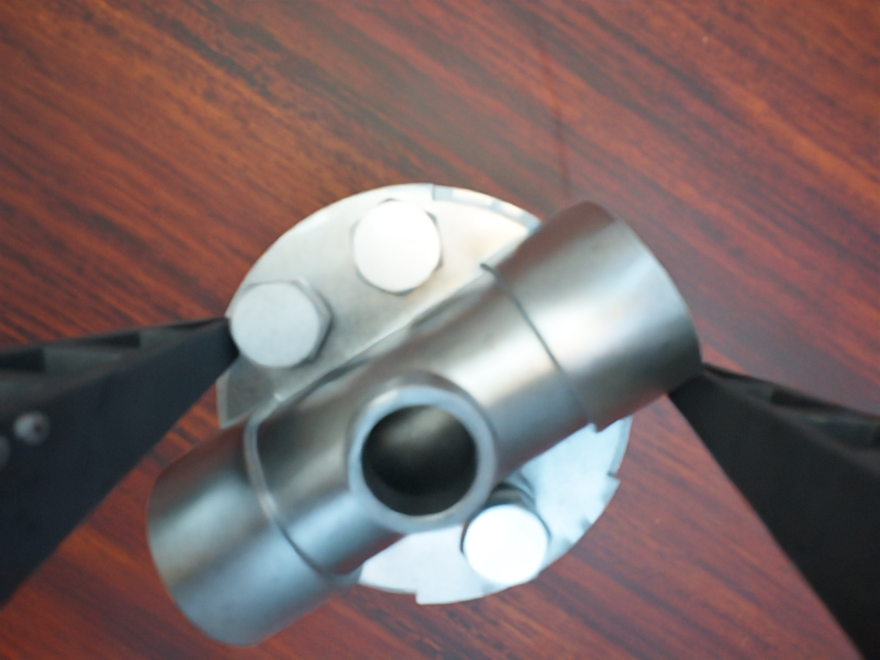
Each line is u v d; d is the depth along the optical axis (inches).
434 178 7.33
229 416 4.64
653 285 3.31
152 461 7.93
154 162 7.39
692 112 7.15
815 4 6.95
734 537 7.88
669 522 7.87
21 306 7.69
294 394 4.46
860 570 2.29
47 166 7.43
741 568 7.93
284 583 3.54
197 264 7.55
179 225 7.49
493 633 8.15
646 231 7.36
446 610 8.12
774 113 7.13
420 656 8.23
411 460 4.53
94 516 8.06
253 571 3.49
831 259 7.35
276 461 3.63
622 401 3.52
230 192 7.42
